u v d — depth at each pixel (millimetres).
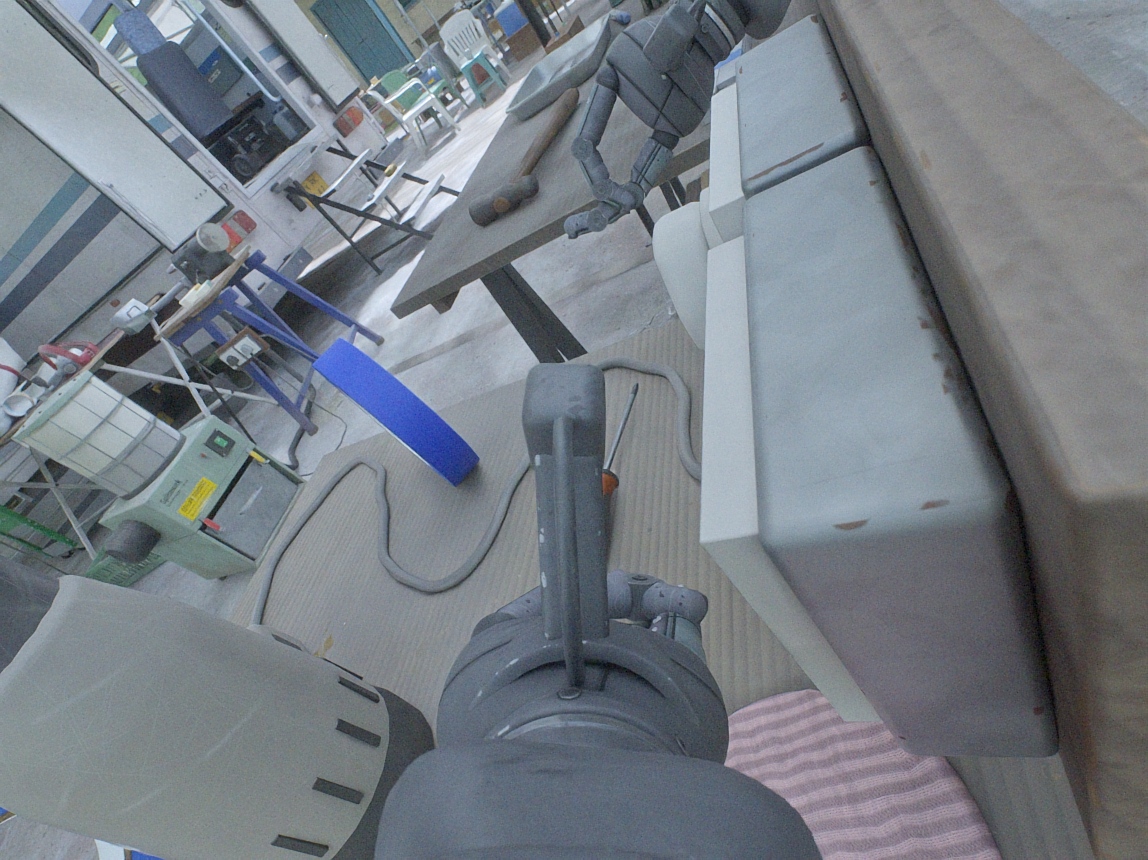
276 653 235
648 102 285
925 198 64
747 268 107
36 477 7921
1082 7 1690
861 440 70
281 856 218
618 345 416
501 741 65
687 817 54
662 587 161
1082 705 60
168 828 194
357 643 363
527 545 334
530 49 7574
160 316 3226
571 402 95
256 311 3676
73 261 3636
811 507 68
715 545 80
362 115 4996
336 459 566
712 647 234
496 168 888
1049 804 154
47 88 2961
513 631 116
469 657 115
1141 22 1510
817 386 79
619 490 321
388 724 259
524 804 54
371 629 364
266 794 209
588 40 1083
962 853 154
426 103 6490
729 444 89
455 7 8177
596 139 299
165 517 2035
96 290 3797
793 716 197
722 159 154
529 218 645
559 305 2348
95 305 3875
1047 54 66
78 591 191
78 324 4061
